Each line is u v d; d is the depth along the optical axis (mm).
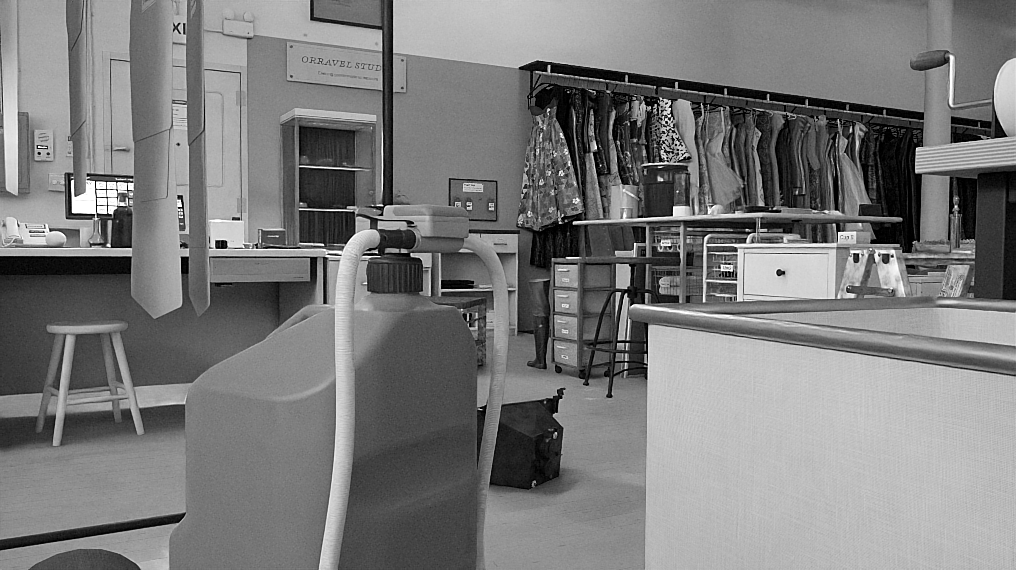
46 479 2689
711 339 674
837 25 9514
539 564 1992
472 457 1501
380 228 1337
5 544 1651
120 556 564
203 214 1708
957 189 9844
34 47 5693
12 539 1661
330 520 1195
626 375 4882
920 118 10144
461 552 1441
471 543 1472
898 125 9639
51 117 5759
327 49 6643
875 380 530
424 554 1359
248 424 1292
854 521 546
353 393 1188
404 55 6992
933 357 485
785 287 3633
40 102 5724
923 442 499
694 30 8499
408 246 1278
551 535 2195
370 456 1262
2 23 1521
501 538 2169
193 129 1834
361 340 1267
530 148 7356
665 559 734
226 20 6232
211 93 6258
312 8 6574
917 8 10184
